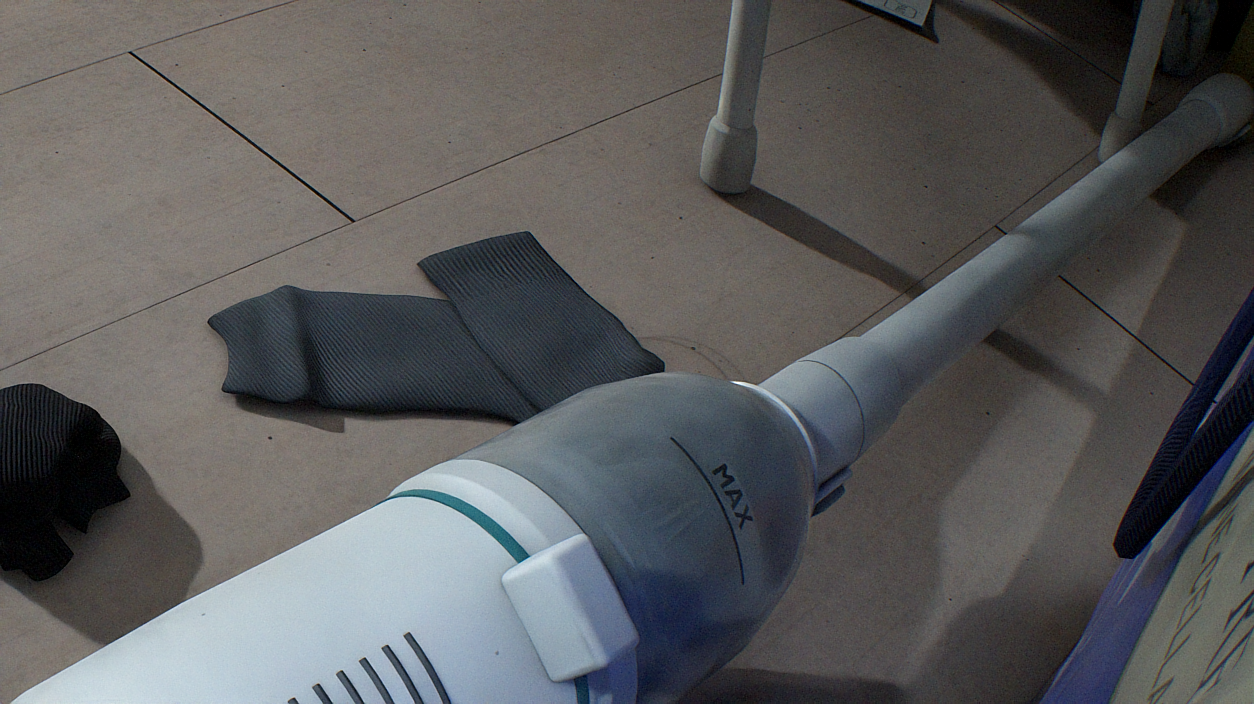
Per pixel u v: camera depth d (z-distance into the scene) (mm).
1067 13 875
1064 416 556
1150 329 602
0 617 494
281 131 707
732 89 639
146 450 551
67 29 784
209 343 594
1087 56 824
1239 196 701
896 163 701
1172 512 167
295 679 332
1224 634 115
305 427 558
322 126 710
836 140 715
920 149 713
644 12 811
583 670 337
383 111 721
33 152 696
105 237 646
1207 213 685
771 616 485
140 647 348
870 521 515
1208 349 591
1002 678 455
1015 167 707
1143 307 615
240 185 674
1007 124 742
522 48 772
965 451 541
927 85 768
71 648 485
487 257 627
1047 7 878
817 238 648
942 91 765
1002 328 601
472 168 684
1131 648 163
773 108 735
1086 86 790
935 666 462
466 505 376
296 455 548
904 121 734
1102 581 484
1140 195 622
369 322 596
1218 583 131
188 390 574
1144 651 152
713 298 614
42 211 661
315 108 723
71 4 806
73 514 513
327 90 735
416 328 594
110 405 569
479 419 560
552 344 581
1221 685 101
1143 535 176
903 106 747
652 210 662
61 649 484
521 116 720
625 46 778
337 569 360
